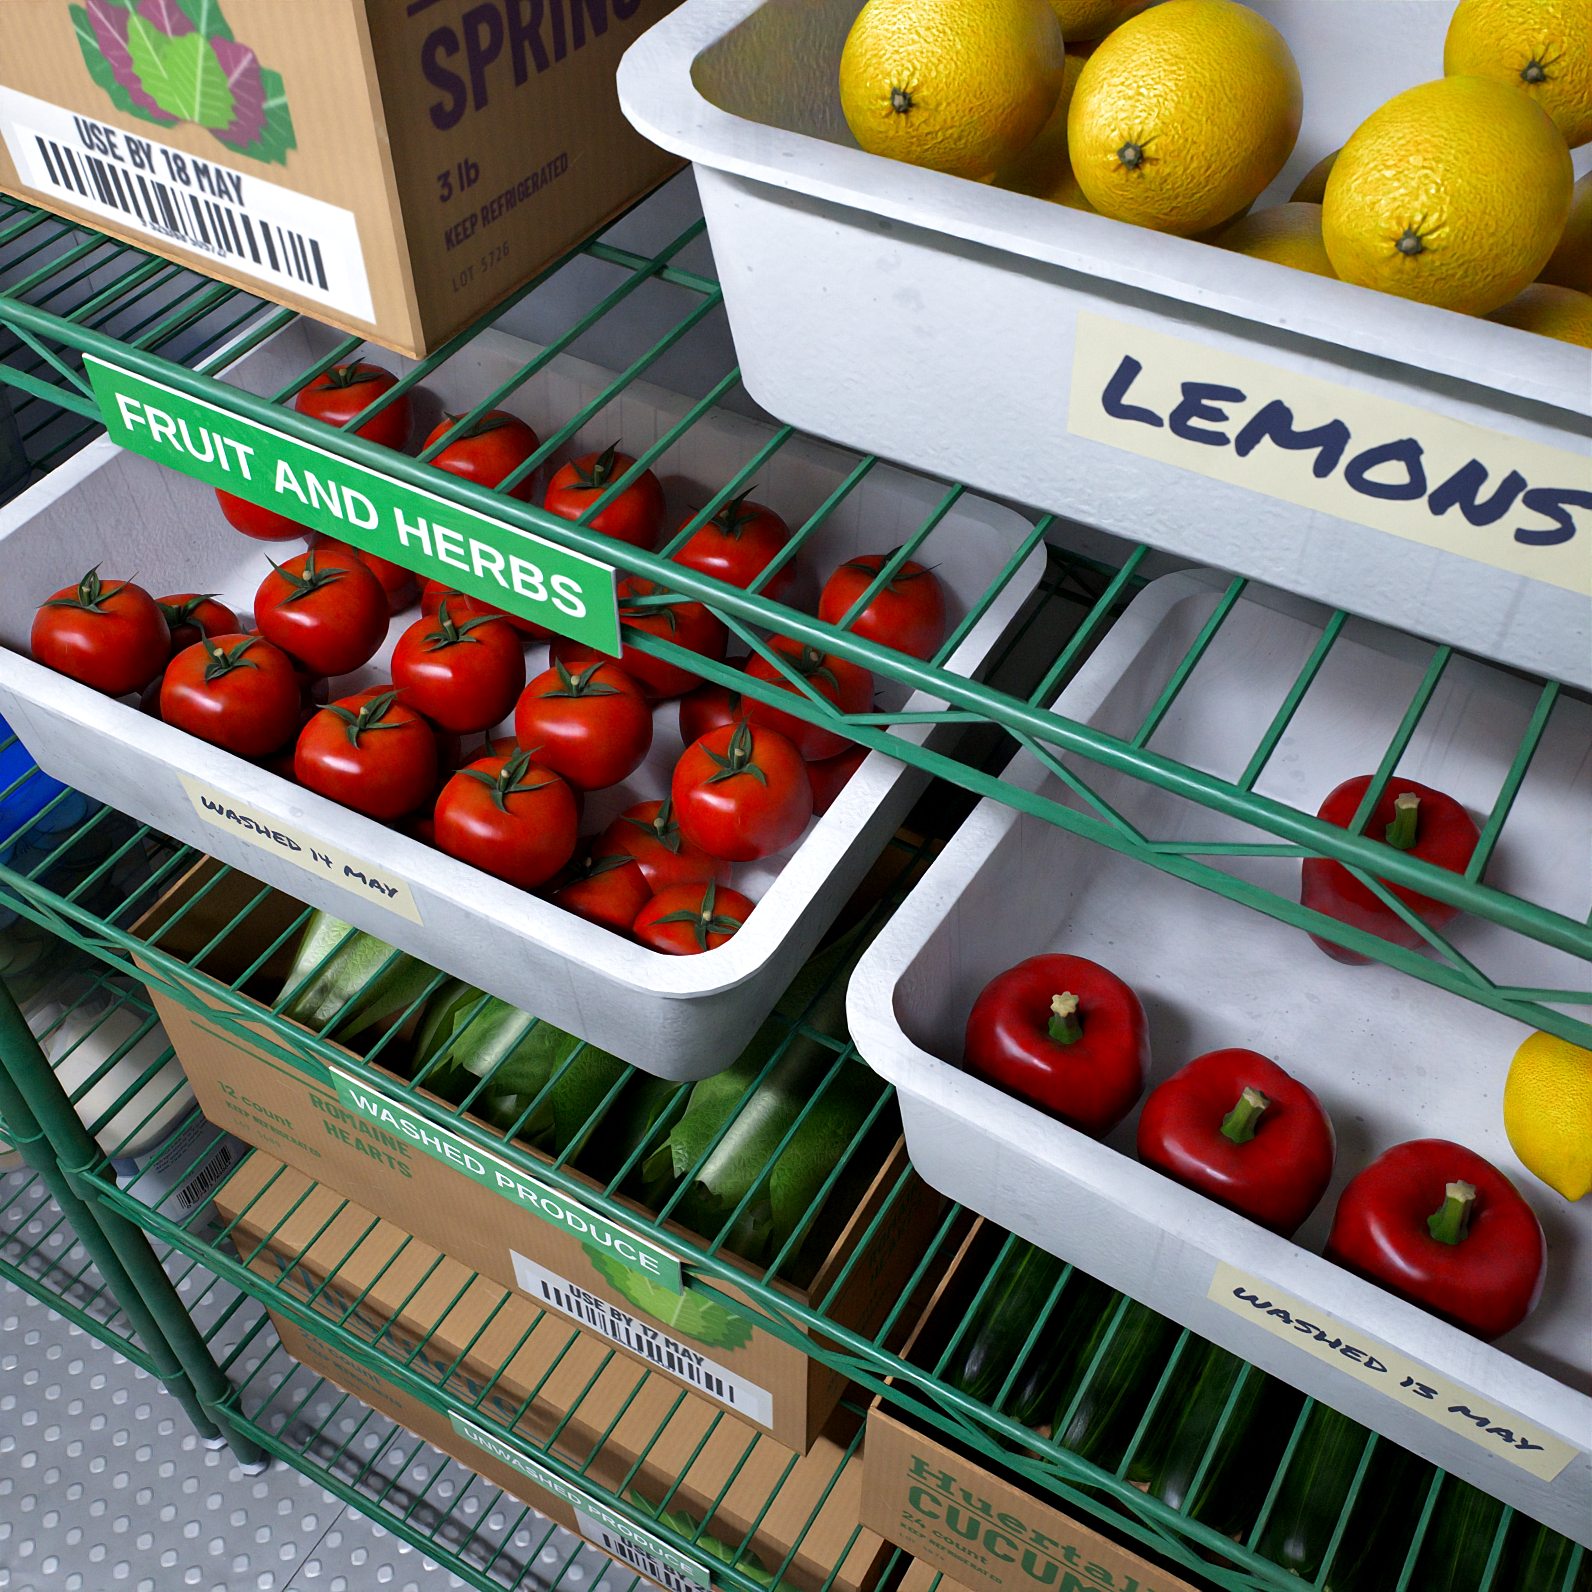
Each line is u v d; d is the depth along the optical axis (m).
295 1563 1.626
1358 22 0.606
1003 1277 1.056
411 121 0.498
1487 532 0.423
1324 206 0.442
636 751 0.868
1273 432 0.431
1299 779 0.938
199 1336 1.491
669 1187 1.133
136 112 0.539
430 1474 1.681
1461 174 0.413
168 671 0.879
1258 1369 1.016
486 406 0.530
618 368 1.225
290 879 0.890
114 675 0.900
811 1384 1.051
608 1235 0.803
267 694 0.872
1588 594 0.422
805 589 1.022
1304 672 0.455
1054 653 1.188
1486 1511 1.008
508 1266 1.167
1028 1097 0.750
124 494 0.981
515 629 0.934
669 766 0.971
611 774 0.865
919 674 0.455
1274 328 0.409
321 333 1.074
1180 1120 0.726
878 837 0.904
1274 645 0.899
